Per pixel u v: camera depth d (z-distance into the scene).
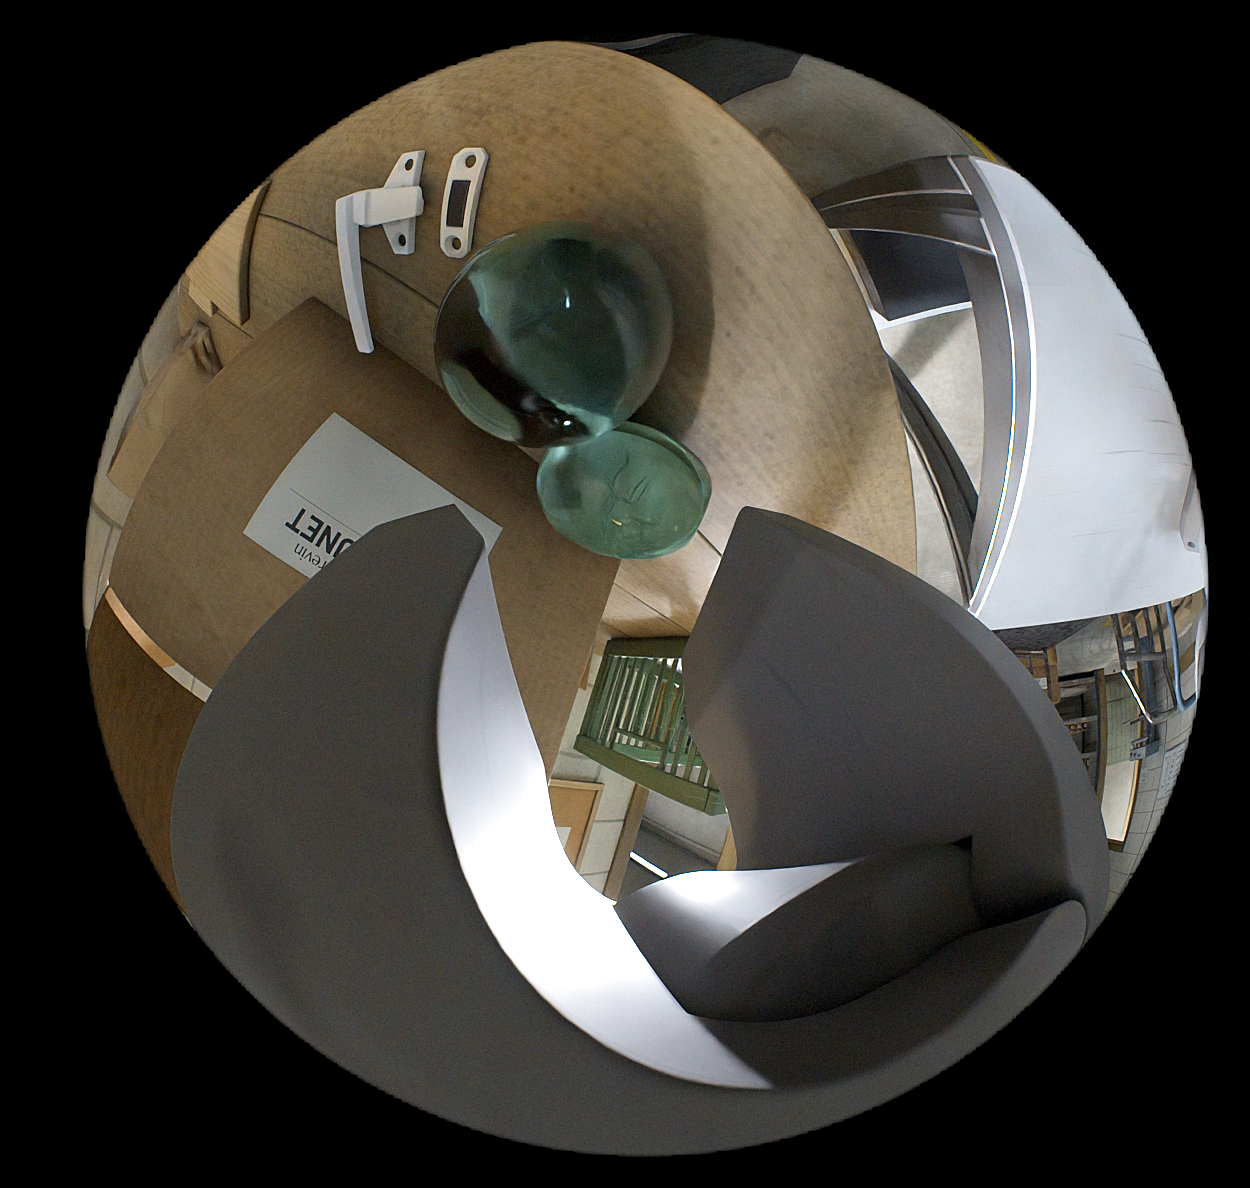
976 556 0.149
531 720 0.161
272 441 0.063
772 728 0.057
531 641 0.168
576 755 0.726
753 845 0.059
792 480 0.141
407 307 0.081
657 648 0.458
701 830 3.635
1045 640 0.795
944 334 0.375
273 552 0.070
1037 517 0.071
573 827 0.665
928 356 0.455
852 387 0.086
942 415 0.574
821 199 0.094
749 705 0.063
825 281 0.056
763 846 0.055
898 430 0.092
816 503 0.149
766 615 0.055
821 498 0.145
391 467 0.113
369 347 0.084
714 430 0.130
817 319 0.069
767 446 0.128
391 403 0.109
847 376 0.083
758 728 0.061
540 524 0.179
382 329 0.090
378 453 0.107
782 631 0.052
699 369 0.103
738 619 0.065
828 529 0.163
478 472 0.150
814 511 0.155
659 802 4.346
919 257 0.182
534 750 0.056
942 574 1.170
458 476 0.141
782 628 0.051
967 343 0.352
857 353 0.074
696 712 0.085
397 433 0.114
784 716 0.054
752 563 0.061
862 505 0.137
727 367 0.099
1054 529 0.067
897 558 0.161
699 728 0.083
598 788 0.734
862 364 0.076
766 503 0.163
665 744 0.359
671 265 0.066
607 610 0.420
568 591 0.190
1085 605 0.078
